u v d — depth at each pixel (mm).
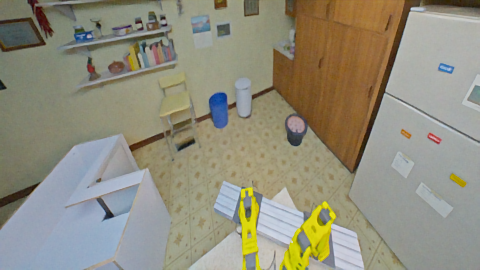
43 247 916
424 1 1208
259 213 664
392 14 1028
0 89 1171
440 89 739
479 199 652
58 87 1393
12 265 775
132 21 1594
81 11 1347
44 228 946
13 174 1364
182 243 1204
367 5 1182
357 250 546
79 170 1248
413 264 955
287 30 2910
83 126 1592
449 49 689
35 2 1132
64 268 845
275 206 690
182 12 1797
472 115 646
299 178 1647
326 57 1689
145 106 1909
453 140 715
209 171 1738
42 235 929
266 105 2736
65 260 873
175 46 1917
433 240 838
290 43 2792
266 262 559
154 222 1069
